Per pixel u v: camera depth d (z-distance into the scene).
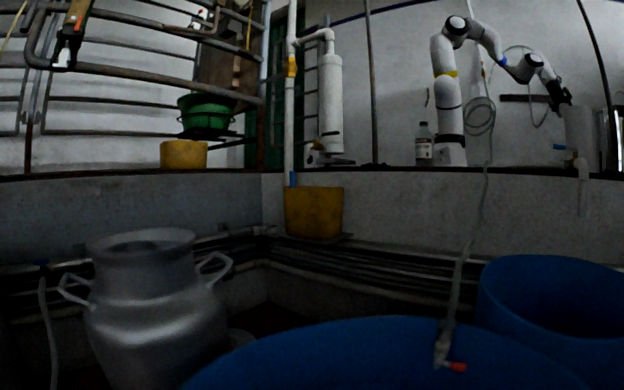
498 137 1.307
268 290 1.374
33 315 0.413
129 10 1.640
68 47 0.478
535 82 1.093
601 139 0.534
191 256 0.463
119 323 0.303
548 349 0.223
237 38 1.392
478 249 0.739
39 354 0.416
